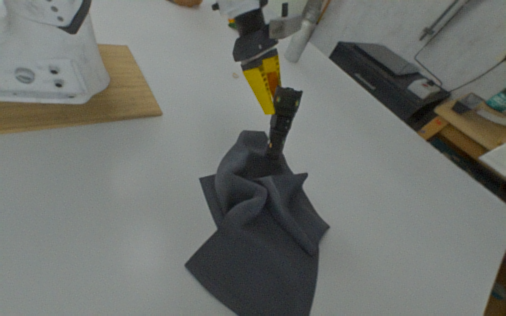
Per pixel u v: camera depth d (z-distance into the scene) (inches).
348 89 41.35
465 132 40.47
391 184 27.02
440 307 18.58
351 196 23.35
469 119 42.93
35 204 13.74
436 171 32.64
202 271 14.20
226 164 19.19
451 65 59.90
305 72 39.72
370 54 55.41
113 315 11.77
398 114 51.20
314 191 22.04
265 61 16.87
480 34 55.24
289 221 17.34
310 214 18.68
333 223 20.30
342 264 17.97
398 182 27.77
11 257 12.01
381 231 21.63
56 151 16.14
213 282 14.03
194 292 13.47
